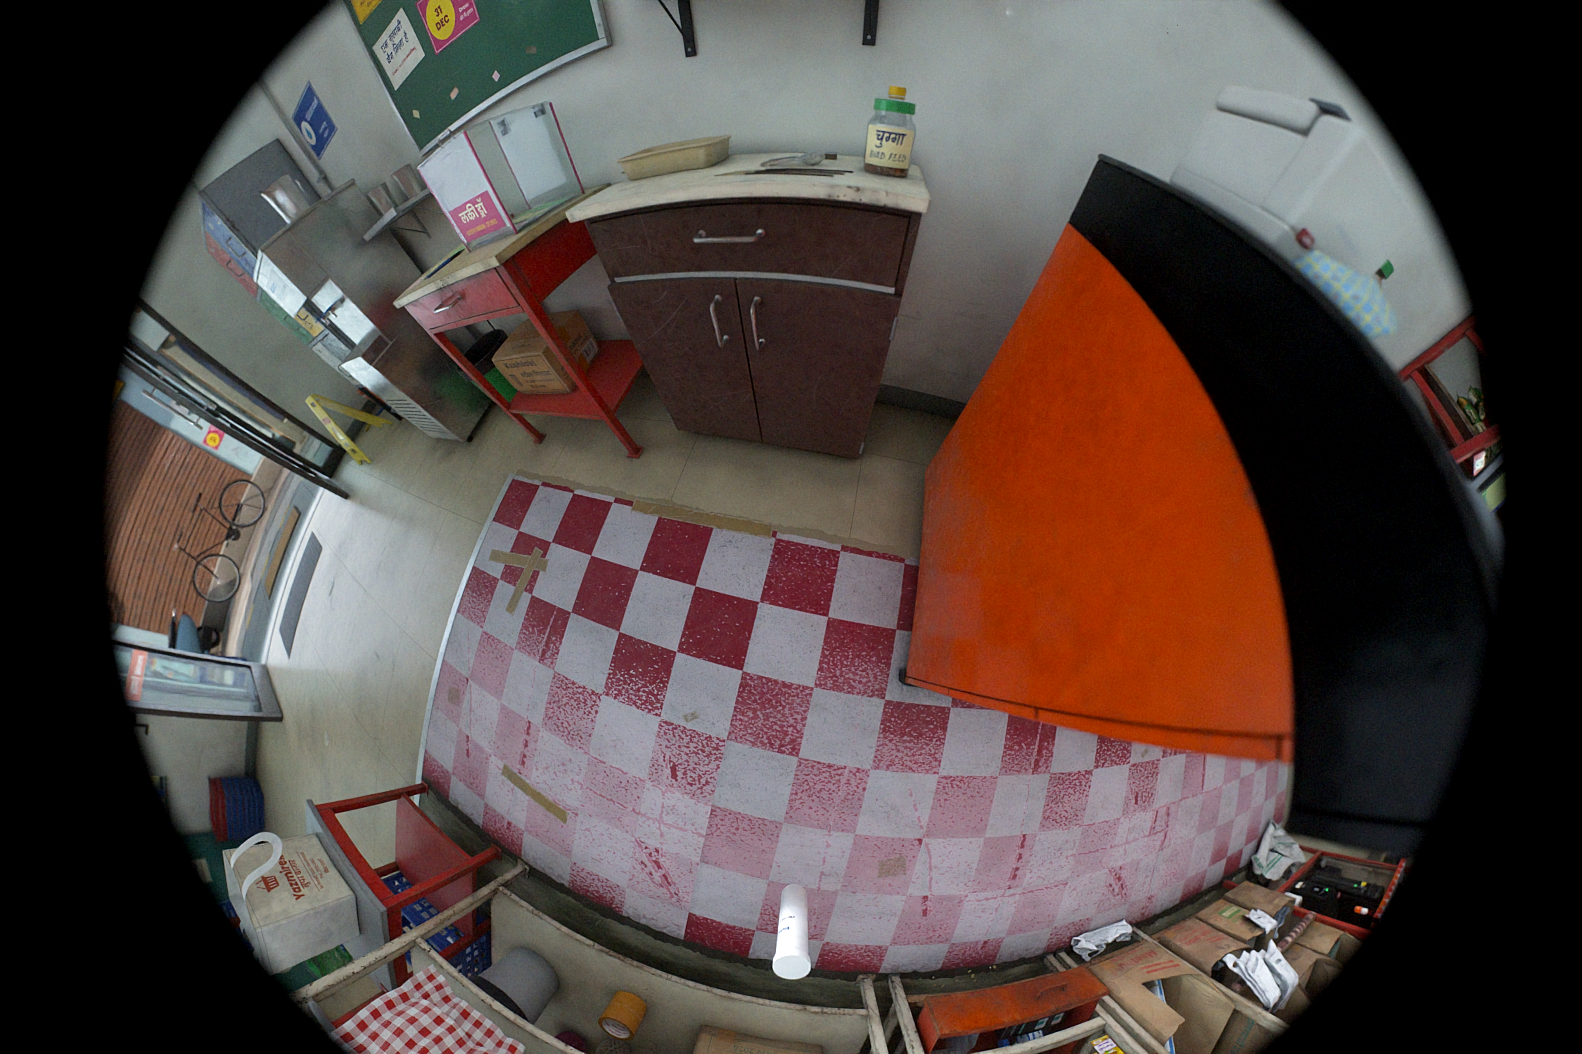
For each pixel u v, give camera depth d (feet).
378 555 2.911
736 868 1.899
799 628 2.796
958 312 2.446
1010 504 1.486
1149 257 0.541
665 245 1.449
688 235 1.388
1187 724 0.368
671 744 2.356
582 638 2.695
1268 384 0.267
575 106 1.020
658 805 2.113
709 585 2.941
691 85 1.029
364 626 2.430
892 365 3.245
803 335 1.926
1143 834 1.642
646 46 0.727
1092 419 0.917
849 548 3.091
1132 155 0.766
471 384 3.419
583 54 0.658
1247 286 0.259
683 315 1.897
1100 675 0.690
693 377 2.484
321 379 2.794
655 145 1.428
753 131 1.357
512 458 3.563
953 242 1.880
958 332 2.639
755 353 2.145
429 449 3.738
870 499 3.298
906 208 1.041
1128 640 0.626
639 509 3.243
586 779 2.147
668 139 1.393
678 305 1.820
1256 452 0.315
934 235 1.875
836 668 2.657
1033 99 0.772
